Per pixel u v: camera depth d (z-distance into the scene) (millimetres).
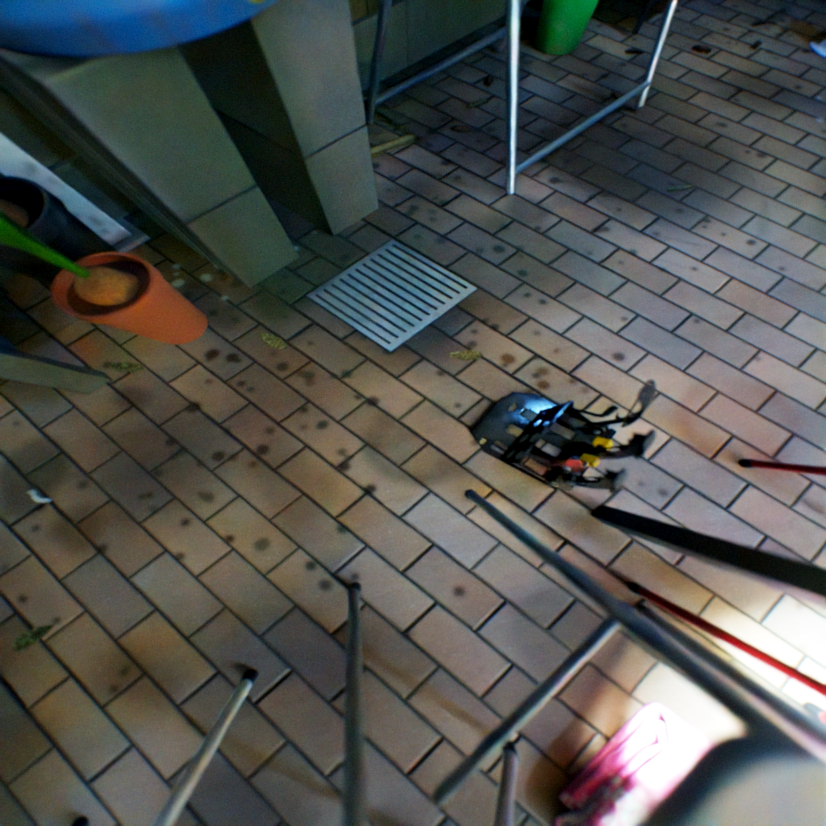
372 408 618
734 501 564
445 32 902
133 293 516
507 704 481
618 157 808
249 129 571
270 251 655
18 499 573
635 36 951
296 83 448
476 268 712
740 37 947
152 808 449
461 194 776
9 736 473
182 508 566
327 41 432
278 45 402
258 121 532
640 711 473
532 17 982
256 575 534
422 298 683
